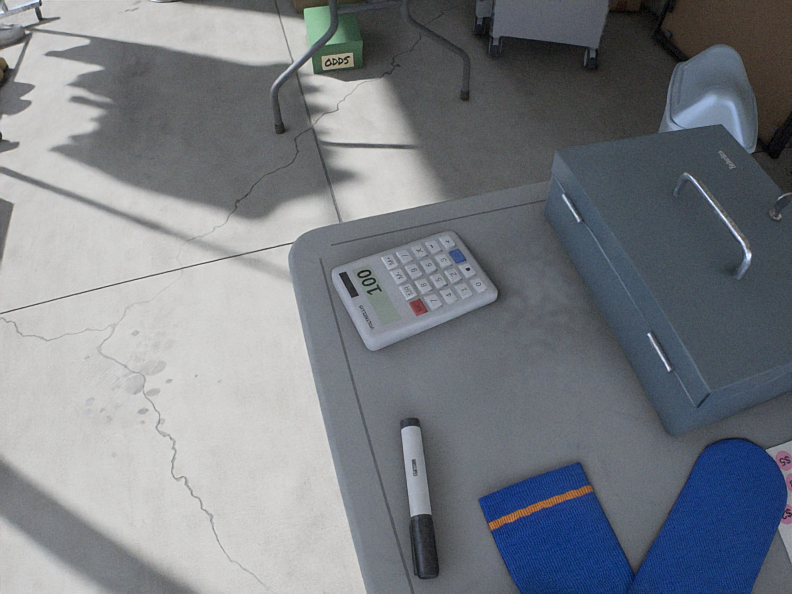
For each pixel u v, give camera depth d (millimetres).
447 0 2533
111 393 1368
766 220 545
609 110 2022
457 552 455
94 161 1898
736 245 524
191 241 1661
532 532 459
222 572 1122
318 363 561
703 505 464
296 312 1508
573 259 626
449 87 2099
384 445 511
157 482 1236
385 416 528
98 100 2126
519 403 533
